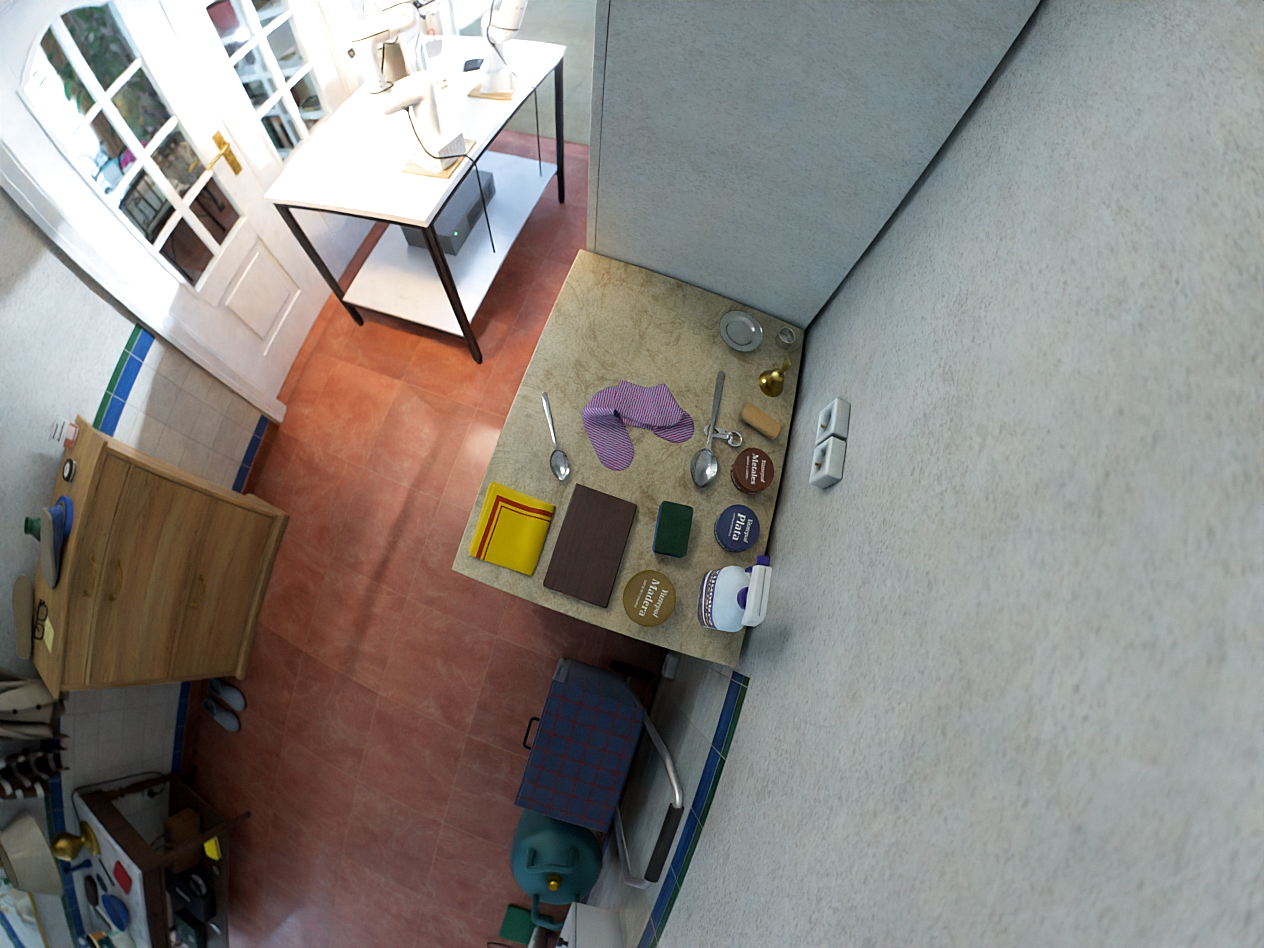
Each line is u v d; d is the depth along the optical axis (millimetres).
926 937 198
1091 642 190
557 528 877
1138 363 187
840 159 611
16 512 462
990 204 396
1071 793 156
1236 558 88
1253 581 72
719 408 972
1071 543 235
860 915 278
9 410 407
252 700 1433
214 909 932
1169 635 127
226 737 1360
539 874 1029
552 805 935
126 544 804
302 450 1738
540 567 855
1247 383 86
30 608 486
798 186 697
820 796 440
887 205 650
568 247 2112
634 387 962
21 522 483
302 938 1125
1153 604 146
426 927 1268
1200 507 122
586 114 2416
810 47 456
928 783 294
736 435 960
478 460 1808
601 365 971
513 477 893
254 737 1390
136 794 880
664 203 845
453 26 1631
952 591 364
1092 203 227
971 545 356
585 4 2919
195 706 1347
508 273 2045
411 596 1645
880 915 256
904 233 633
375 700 1523
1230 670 73
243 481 1588
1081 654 196
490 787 1488
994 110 374
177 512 1019
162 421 1060
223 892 989
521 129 2335
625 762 980
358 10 1108
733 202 786
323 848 1305
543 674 1626
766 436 949
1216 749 64
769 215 783
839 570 609
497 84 1200
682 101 617
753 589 618
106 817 596
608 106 663
